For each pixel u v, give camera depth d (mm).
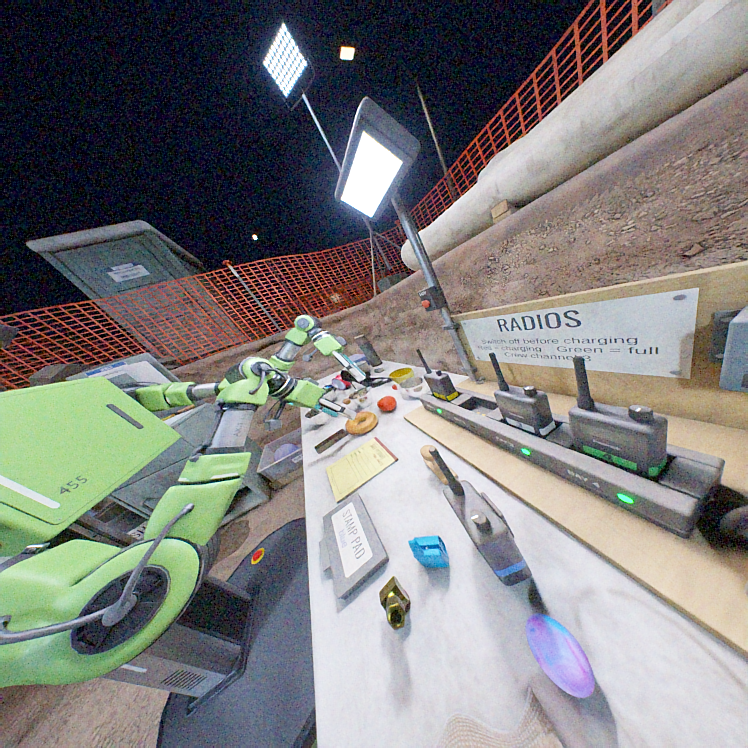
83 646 139
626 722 119
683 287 196
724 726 110
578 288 683
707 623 131
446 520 256
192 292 2447
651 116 581
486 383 513
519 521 228
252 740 362
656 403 271
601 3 986
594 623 152
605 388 310
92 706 627
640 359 255
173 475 994
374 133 257
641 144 458
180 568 175
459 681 149
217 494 218
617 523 189
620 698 125
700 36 457
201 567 184
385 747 136
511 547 159
